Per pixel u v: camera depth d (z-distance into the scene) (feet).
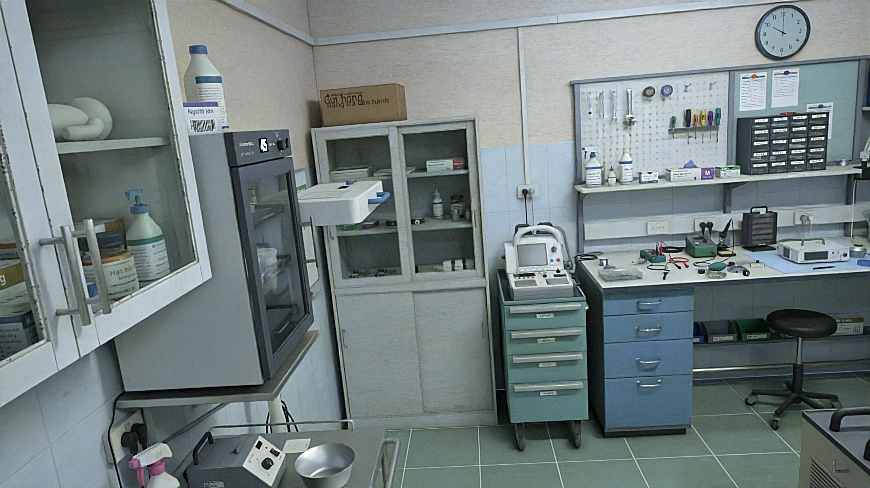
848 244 10.887
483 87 11.321
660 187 10.577
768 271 9.634
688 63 11.022
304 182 9.945
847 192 11.329
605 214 11.731
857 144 11.020
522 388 9.930
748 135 10.611
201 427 5.890
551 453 10.147
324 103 10.345
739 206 11.553
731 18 10.808
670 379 9.975
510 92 11.314
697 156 11.270
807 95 10.923
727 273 9.714
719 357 12.264
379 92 10.200
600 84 11.074
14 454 3.538
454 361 11.124
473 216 10.488
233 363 4.419
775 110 11.012
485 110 11.414
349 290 10.813
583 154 11.378
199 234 4.027
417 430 11.287
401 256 10.646
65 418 3.991
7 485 3.471
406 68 11.320
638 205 11.656
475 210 10.462
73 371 4.101
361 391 11.285
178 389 4.630
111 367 4.525
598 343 10.325
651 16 10.875
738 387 11.904
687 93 11.025
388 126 10.127
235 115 7.322
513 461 10.006
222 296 4.304
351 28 11.212
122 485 4.559
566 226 11.828
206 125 4.398
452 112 11.457
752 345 12.168
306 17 11.060
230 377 4.446
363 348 11.085
